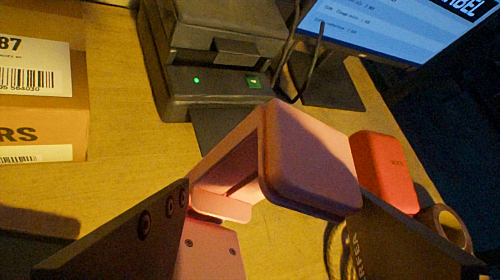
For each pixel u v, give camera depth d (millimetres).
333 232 489
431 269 56
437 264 54
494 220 2640
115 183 370
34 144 299
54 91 266
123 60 467
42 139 294
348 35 551
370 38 575
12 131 270
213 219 166
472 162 3015
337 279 444
